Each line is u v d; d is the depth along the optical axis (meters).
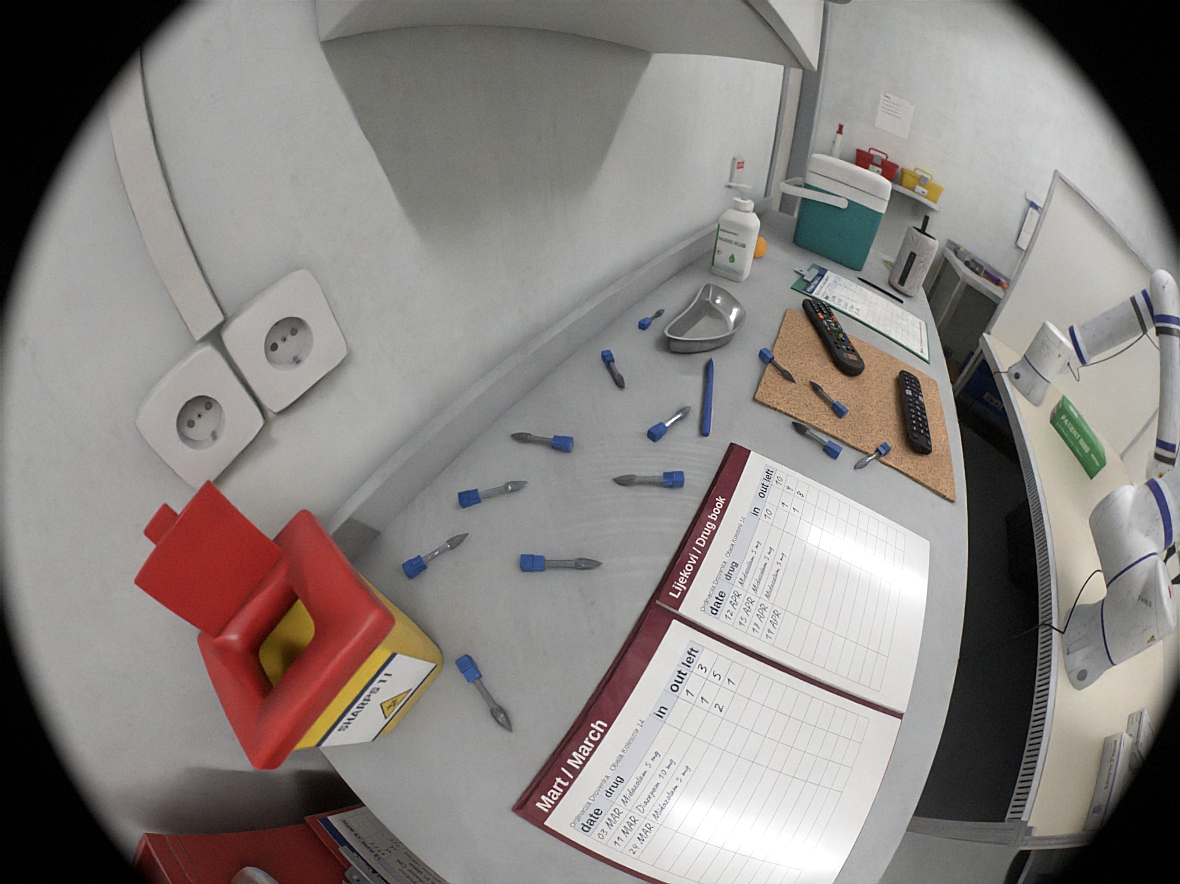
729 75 0.476
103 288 0.056
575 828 0.177
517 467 0.376
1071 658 0.241
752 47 0.203
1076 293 0.540
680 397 0.437
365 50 0.112
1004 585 0.836
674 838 0.170
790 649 0.252
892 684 0.219
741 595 0.282
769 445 0.393
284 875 0.121
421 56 0.147
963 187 1.036
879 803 0.163
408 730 0.220
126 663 0.098
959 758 0.522
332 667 0.126
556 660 0.264
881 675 0.226
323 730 0.134
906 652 0.234
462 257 0.307
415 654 0.201
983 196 0.973
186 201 0.084
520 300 0.407
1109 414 0.592
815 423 0.407
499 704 0.240
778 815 0.172
